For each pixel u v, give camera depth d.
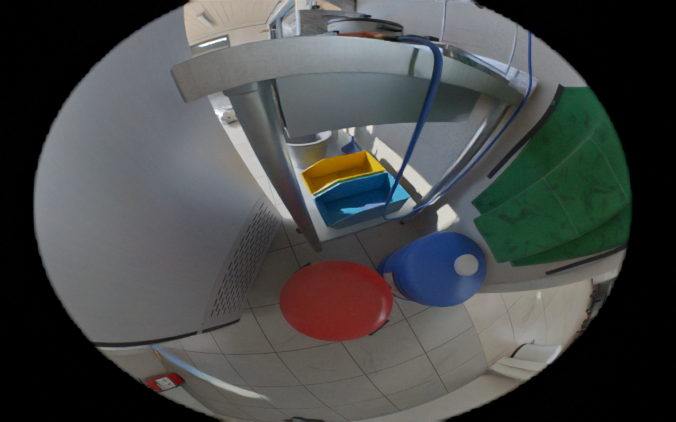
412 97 0.209
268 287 0.727
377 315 0.354
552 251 0.196
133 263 0.168
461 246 0.434
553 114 0.100
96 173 0.089
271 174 0.220
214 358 0.406
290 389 0.316
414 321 0.601
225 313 0.464
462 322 0.551
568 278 0.121
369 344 0.540
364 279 0.418
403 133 0.671
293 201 0.297
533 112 0.157
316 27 0.254
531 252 0.231
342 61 0.082
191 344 0.437
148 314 0.158
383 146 0.870
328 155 0.958
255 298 0.687
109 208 0.125
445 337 0.510
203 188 0.345
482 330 0.482
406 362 0.440
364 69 0.093
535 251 0.220
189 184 0.300
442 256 0.419
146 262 0.200
